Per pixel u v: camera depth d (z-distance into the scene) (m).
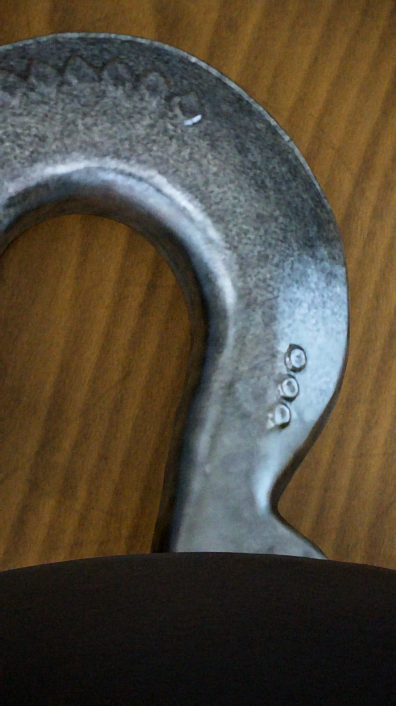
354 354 0.270
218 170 0.250
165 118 0.250
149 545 0.255
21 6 0.264
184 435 0.244
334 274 0.256
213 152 0.251
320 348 0.251
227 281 0.247
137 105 0.249
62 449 0.254
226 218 0.248
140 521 0.255
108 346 0.258
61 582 0.055
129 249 0.262
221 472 0.241
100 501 0.254
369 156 0.277
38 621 0.051
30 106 0.245
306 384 0.249
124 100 0.249
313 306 0.252
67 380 0.256
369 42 0.280
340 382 0.255
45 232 0.259
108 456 0.255
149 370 0.260
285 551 0.242
